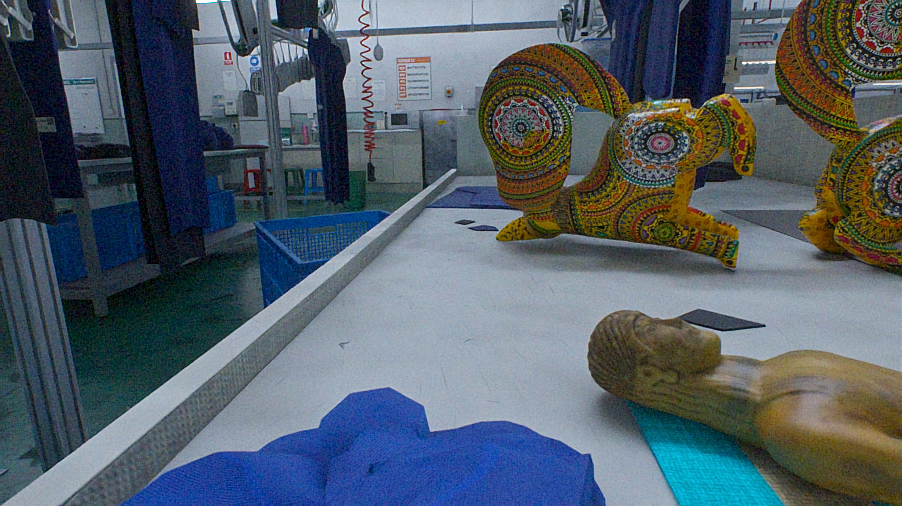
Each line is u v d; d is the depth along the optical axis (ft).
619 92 1.571
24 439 4.767
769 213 2.473
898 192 1.420
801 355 0.678
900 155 1.414
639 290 1.341
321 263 4.625
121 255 9.239
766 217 2.365
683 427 0.711
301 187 21.723
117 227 9.128
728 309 1.188
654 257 1.682
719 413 0.662
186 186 5.110
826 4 1.425
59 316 3.109
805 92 1.488
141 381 5.867
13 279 2.899
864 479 0.521
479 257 1.730
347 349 1.009
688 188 1.570
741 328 1.068
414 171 23.596
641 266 1.575
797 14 1.458
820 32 1.442
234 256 11.935
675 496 0.582
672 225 1.579
